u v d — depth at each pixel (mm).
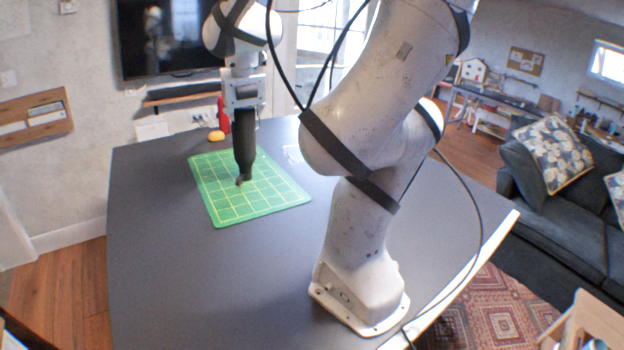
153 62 1227
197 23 1265
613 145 2156
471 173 2714
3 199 987
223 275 519
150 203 704
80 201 1362
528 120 1823
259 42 501
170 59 1275
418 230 681
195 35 1292
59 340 854
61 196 1268
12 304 907
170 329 396
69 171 1252
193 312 434
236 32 443
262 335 411
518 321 1109
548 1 3225
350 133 286
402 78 263
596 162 1318
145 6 1062
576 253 1028
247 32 458
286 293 495
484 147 3524
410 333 422
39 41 874
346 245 428
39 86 968
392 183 387
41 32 861
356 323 432
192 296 464
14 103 901
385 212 390
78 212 1377
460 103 5799
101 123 1275
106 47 1116
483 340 1044
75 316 991
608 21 2588
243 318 437
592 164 1332
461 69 5588
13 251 1090
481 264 571
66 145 1187
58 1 847
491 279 1399
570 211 1347
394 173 383
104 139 1323
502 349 981
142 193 742
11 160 991
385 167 390
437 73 260
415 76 259
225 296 475
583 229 1178
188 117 1601
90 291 1144
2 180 984
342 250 437
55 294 1061
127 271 489
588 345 516
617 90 2923
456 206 789
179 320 415
